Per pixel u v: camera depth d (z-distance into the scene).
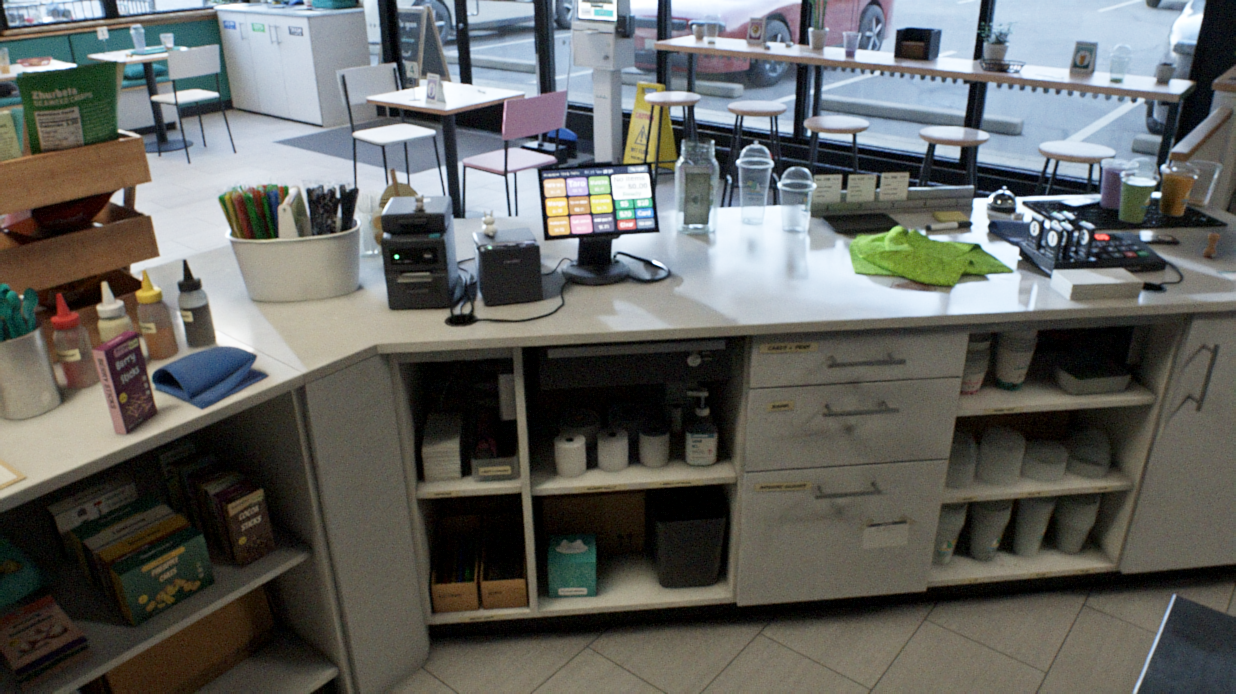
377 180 6.320
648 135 5.648
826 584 2.233
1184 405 2.111
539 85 7.039
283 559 1.886
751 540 2.155
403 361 1.903
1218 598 2.373
